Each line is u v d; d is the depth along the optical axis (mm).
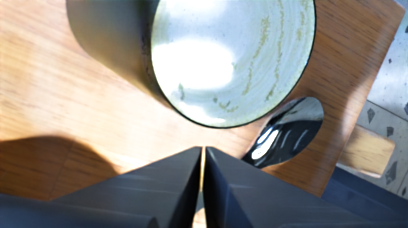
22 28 300
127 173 100
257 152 402
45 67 311
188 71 244
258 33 262
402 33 1612
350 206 764
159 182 98
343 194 773
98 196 86
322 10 421
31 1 300
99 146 340
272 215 87
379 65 467
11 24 296
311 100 421
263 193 98
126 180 96
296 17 272
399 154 1712
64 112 323
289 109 415
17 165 311
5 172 307
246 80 263
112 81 337
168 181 99
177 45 239
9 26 295
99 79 332
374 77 466
